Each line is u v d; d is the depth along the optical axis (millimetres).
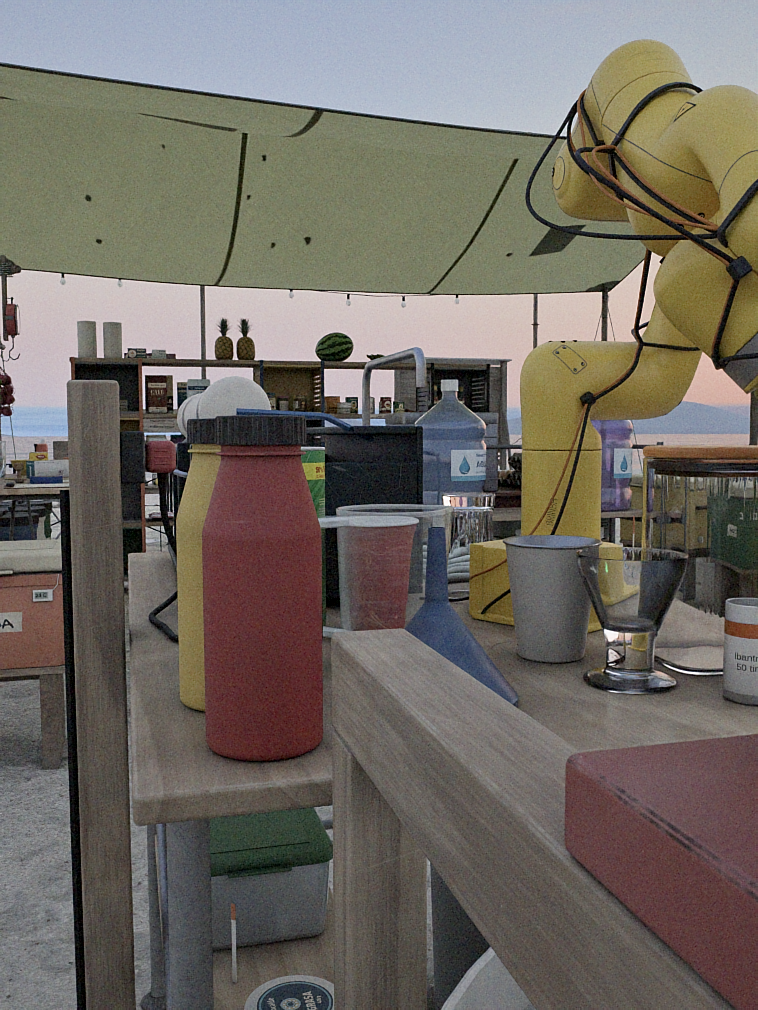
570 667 753
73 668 867
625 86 720
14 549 2593
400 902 450
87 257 5633
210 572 538
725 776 202
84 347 5500
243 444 530
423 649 431
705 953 165
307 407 6030
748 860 162
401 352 928
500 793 260
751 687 642
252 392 980
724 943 160
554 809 247
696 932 168
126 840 860
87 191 4918
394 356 949
